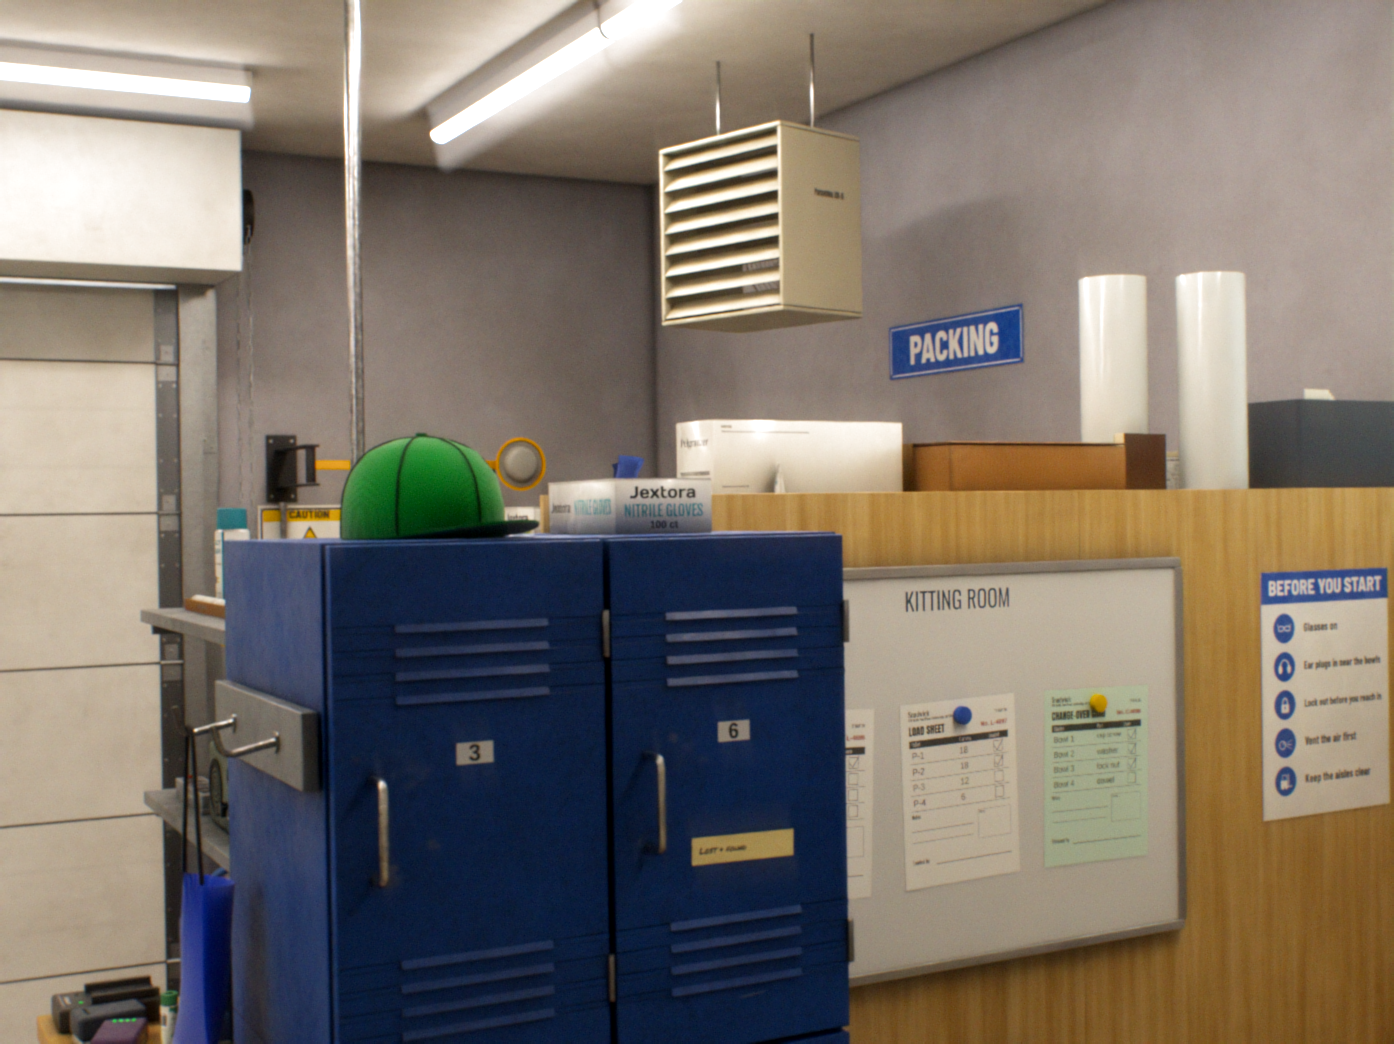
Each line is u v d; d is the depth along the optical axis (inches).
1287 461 118.72
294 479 217.28
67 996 126.41
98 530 203.73
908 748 99.54
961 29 165.27
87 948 202.80
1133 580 107.89
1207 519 112.02
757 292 164.73
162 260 193.74
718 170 168.10
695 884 73.08
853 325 196.46
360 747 66.11
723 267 172.31
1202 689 111.74
